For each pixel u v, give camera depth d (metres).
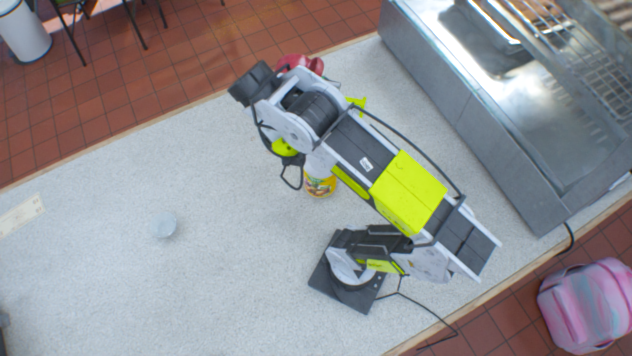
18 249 0.909
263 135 0.556
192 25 2.515
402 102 1.101
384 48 1.193
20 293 0.859
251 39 2.448
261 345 0.819
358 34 2.462
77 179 0.998
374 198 0.463
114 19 2.567
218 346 0.817
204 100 1.108
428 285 0.874
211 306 0.856
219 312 0.850
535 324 1.671
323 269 0.877
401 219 0.459
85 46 2.457
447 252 0.461
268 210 0.958
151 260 0.902
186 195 0.976
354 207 0.960
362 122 0.483
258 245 0.919
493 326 1.675
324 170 0.891
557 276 1.596
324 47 2.411
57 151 2.093
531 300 1.721
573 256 1.809
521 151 0.833
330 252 0.750
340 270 0.811
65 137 2.134
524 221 0.940
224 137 1.052
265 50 2.403
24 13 2.162
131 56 2.402
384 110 1.088
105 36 2.493
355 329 0.833
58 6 2.018
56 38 2.505
